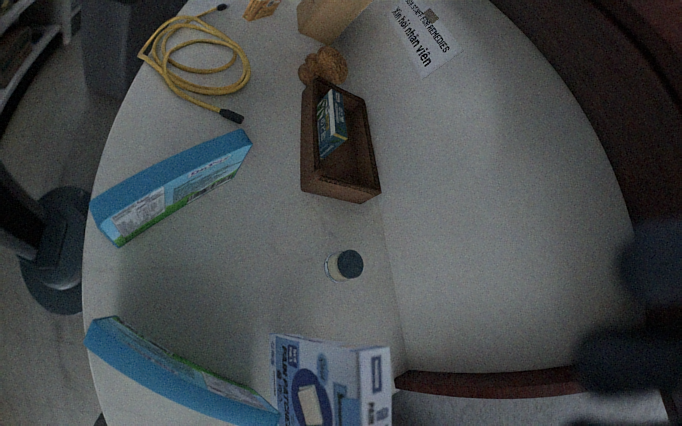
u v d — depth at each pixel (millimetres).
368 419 104
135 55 645
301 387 152
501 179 256
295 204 299
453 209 304
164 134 205
